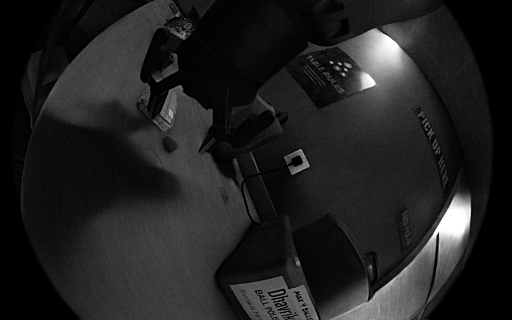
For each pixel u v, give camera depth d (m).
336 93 0.589
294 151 0.565
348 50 0.658
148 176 0.122
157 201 0.120
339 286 0.106
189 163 0.222
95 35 0.318
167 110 0.183
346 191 0.469
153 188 0.122
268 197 0.516
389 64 0.560
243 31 0.054
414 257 0.195
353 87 0.577
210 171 0.291
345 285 0.103
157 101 0.116
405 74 0.507
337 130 0.546
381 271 0.285
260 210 0.508
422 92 0.435
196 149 0.270
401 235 0.311
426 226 0.248
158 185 0.132
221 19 0.051
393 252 0.300
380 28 0.660
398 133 0.456
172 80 0.095
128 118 0.115
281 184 0.540
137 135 0.125
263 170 0.571
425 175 0.340
